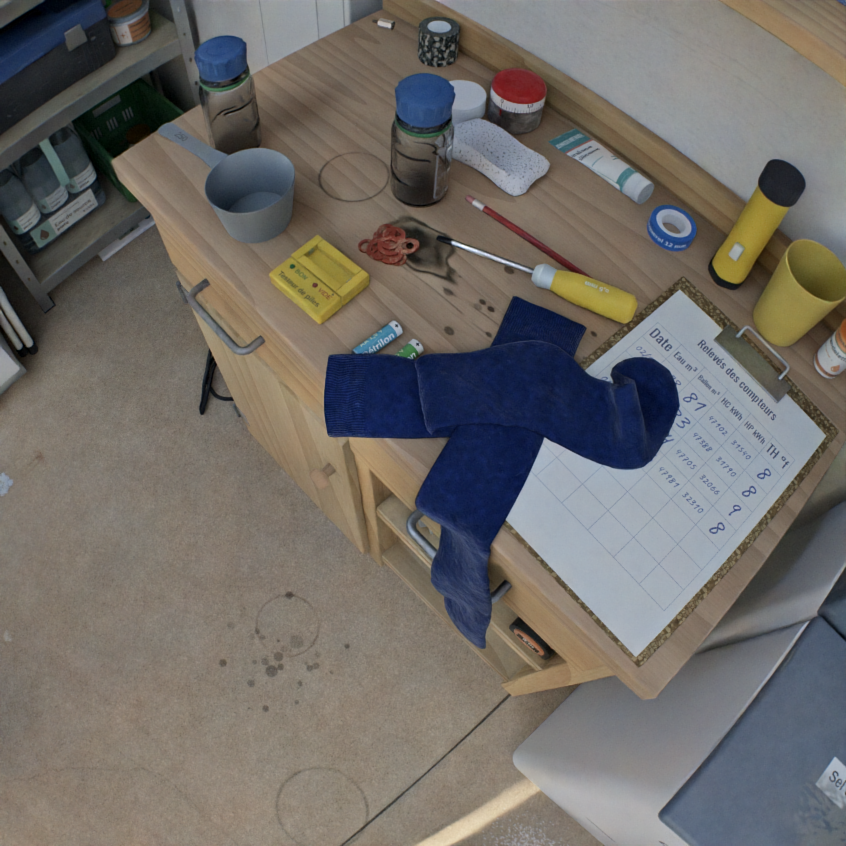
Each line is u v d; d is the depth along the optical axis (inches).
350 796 48.08
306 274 25.51
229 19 47.95
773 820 17.86
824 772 18.44
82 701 49.42
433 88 23.05
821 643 20.28
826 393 25.34
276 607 53.79
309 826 46.89
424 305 25.94
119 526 55.62
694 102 25.16
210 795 47.31
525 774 46.88
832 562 23.43
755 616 27.53
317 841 46.42
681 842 19.57
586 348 25.53
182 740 48.95
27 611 51.99
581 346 25.55
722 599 21.97
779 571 29.30
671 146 27.58
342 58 31.80
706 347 25.63
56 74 47.11
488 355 24.23
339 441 32.56
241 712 50.25
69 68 47.73
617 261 27.22
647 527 22.73
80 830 44.83
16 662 50.10
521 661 48.98
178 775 47.75
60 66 46.80
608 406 23.94
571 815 45.69
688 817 18.02
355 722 50.49
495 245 27.21
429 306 25.93
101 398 60.22
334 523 53.43
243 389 43.95
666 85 25.60
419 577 51.21
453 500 22.72
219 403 60.52
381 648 52.93
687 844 19.02
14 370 55.96
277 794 47.78
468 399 23.14
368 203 27.82
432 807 48.01
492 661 48.92
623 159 29.65
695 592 21.87
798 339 25.63
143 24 50.35
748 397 24.86
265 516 56.71
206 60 23.57
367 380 23.90
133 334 62.98
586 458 23.49
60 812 45.25
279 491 57.62
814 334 26.45
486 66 31.74
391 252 26.45
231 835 46.09
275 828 46.63
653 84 26.08
